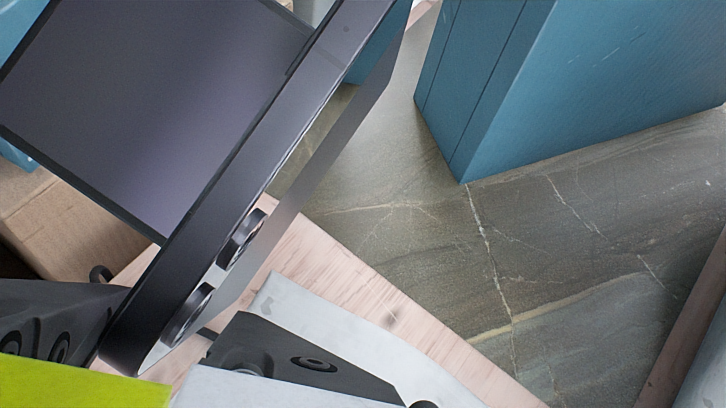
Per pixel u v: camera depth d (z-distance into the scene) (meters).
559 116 0.405
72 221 0.378
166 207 0.223
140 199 0.223
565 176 0.461
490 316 0.399
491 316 0.399
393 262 0.408
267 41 0.224
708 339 0.396
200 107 0.224
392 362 0.376
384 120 0.464
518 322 0.400
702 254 0.444
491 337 0.392
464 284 0.407
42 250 0.372
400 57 0.496
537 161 0.465
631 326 0.409
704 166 0.484
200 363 0.085
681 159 0.484
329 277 0.398
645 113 0.462
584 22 0.314
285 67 0.224
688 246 0.446
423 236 0.420
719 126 0.506
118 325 0.111
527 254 0.425
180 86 0.224
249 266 0.181
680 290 0.428
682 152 0.488
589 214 0.448
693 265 0.439
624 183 0.465
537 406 0.376
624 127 0.471
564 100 0.386
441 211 0.432
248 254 0.158
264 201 0.122
